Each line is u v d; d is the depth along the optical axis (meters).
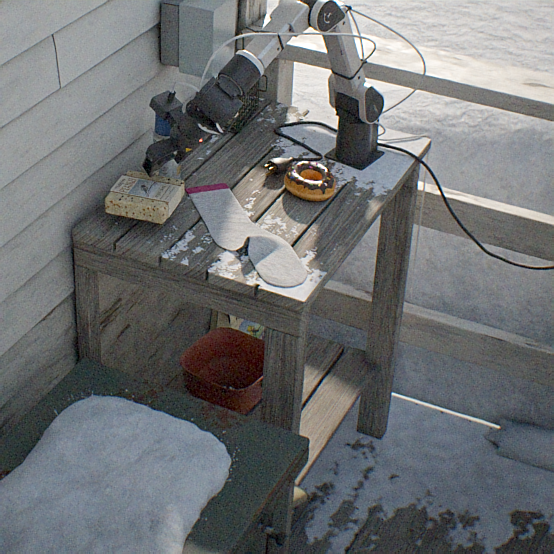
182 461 1.835
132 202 2.105
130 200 2.111
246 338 2.421
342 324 2.958
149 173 2.157
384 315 2.618
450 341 2.682
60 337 2.234
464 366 2.813
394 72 2.428
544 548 2.438
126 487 1.794
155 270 2.112
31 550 1.681
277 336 2.031
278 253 2.071
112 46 2.155
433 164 2.948
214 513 1.784
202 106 2.014
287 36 2.070
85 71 2.090
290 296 1.960
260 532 1.897
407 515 2.547
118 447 1.870
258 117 2.539
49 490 1.789
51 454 1.860
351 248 2.110
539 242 2.467
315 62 2.513
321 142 2.438
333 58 2.237
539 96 2.308
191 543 1.729
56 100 2.044
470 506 2.562
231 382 2.450
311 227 2.150
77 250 2.190
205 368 2.434
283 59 2.608
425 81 2.400
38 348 2.174
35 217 2.058
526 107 2.308
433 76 2.390
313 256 2.066
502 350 2.620
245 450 1.911
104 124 2.210
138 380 2.072
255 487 1.834
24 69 1.934
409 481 2.641
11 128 1.943
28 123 1.980
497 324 2.767
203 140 2.090
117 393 2.040
